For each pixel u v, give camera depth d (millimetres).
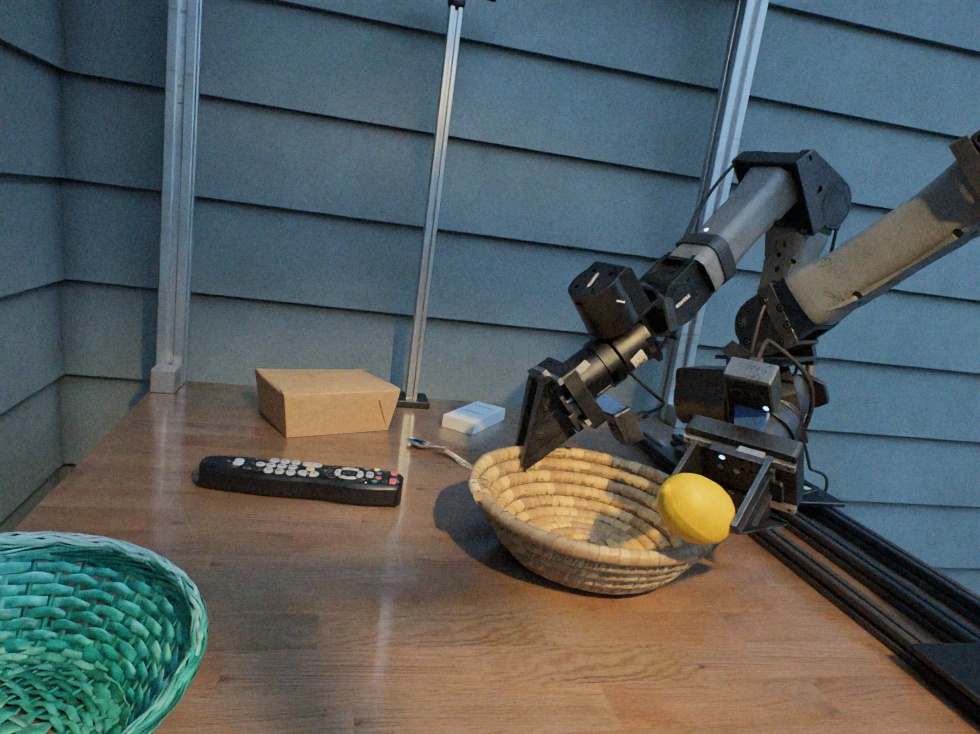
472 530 718
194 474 762
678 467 590
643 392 1364
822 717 498
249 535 644
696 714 482
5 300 930
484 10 1138
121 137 1073
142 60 1052
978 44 1336
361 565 618
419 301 1116
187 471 767
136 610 446
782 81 1273
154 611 439
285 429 912
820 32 1275
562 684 494
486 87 1170
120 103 1066
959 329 1492
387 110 1141
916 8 1296
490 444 1005
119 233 1105
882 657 588
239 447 859
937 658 550
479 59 1161
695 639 575
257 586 563
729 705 497
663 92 1240
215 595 543
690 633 583
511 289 1260
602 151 1231
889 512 1574
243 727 415
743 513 537
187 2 958
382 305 1213
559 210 1244
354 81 1123
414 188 1182
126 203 1100
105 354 1139
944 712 525
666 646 559
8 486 969
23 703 402
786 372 659
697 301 790
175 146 1004
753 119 1286
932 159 1383
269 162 1125
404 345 1246
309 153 1137
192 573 569
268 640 498
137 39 1047
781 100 1278
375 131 1154
